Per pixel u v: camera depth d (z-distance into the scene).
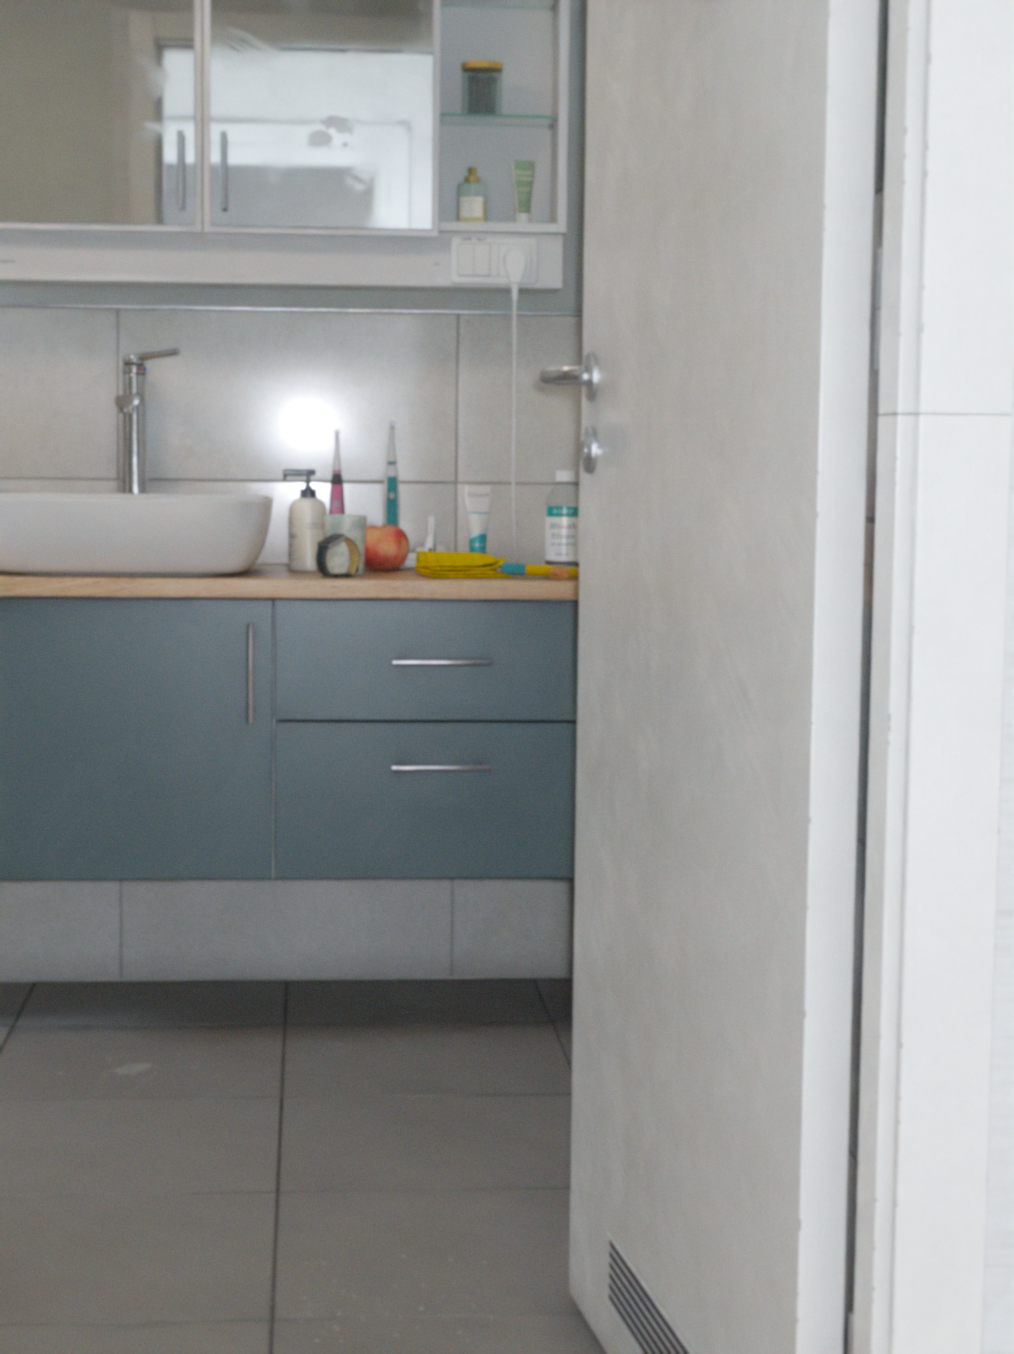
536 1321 2.638
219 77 3.991
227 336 4.190
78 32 3.965
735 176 2.001
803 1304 1.857
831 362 1.783
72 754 3.779
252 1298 2.699
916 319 1.676
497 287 4.098
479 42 4.165
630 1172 2.399
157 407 4.193
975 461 1.675
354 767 3.818
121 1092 3.551
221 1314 2.648
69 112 3.977
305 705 3.801
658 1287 2.289
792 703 1.857
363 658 3.801
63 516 3.738
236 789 3.806
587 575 2.572
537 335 4.233
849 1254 2.260
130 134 3.989
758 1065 1.955
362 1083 3.617
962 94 1.648
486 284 4.095
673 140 2.201
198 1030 3.933
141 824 3.800
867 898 1.768
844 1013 1.838
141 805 3.797
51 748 3.776
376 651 3.802
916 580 1.681
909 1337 1.737
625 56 2.383
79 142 3.984
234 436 4.209
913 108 1.661
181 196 3.970
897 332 1.683
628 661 2.390
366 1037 3.898
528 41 4.172
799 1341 1.859
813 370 1.799
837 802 1.820
